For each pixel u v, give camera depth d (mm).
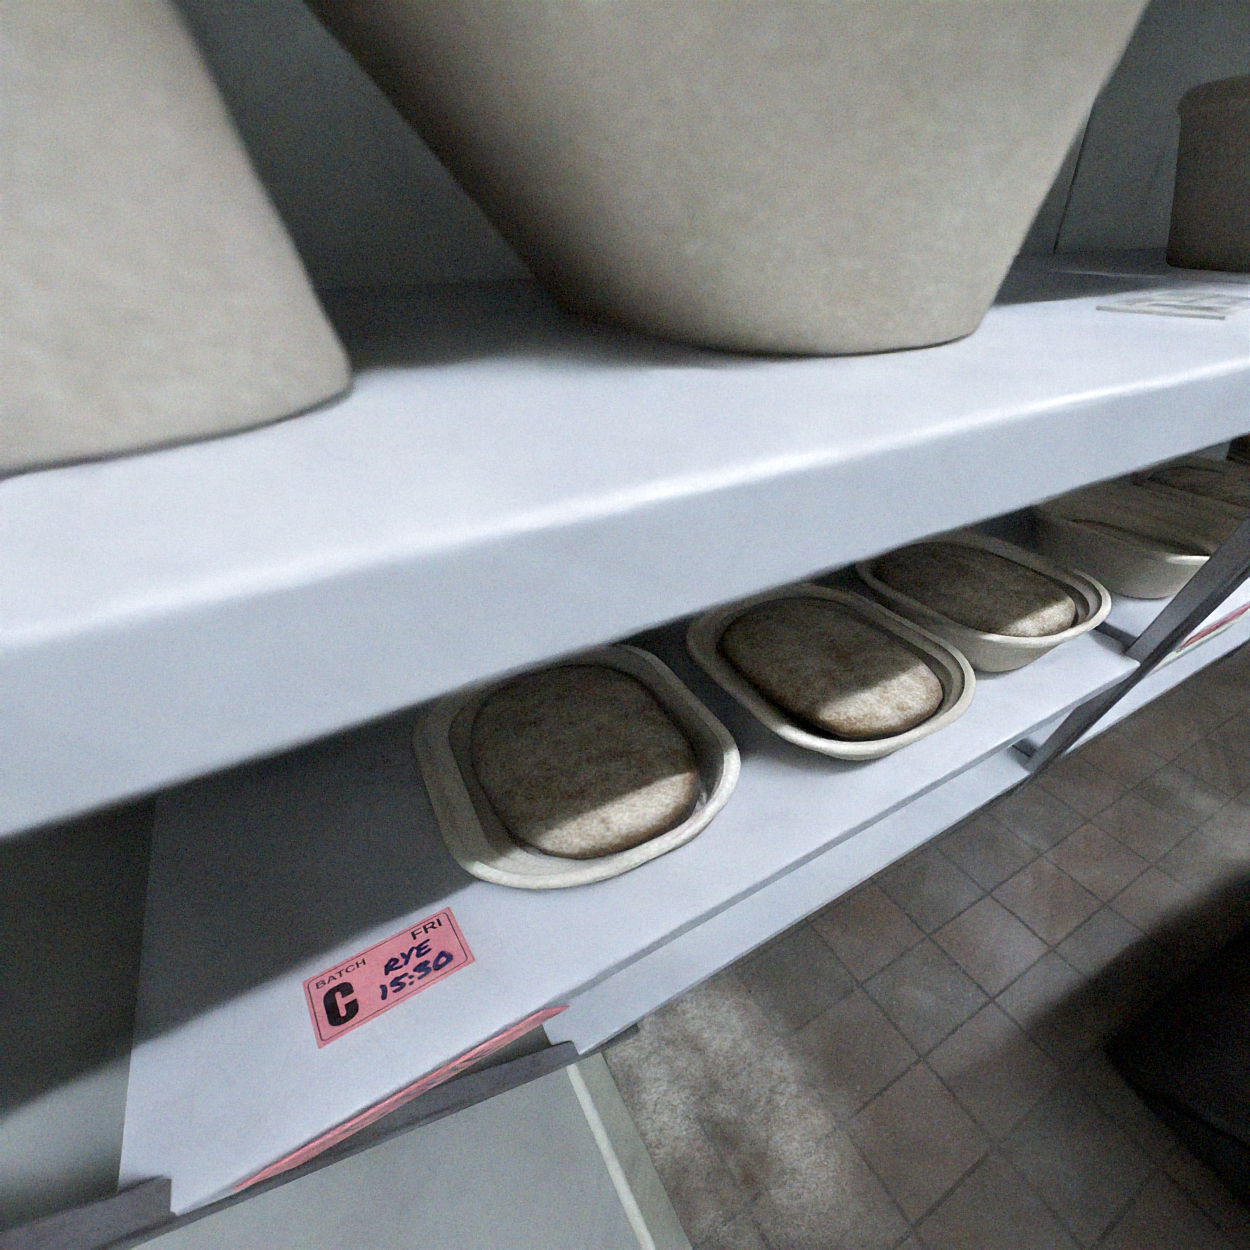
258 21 207
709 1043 633
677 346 142
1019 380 112
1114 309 189
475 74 96
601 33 76
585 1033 518
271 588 55
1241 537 329
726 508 78
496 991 269
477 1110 435
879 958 705
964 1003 664
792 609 398
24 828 61
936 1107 587
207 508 64
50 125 56
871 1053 625
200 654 56
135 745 59
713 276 111
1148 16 378
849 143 88
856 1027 645
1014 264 370
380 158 248
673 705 344
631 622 86
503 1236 374
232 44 208
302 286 89
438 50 97
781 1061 620
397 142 247
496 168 123
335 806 353
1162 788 912
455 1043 252
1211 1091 422
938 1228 517
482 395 104
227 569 53
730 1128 574
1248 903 760
